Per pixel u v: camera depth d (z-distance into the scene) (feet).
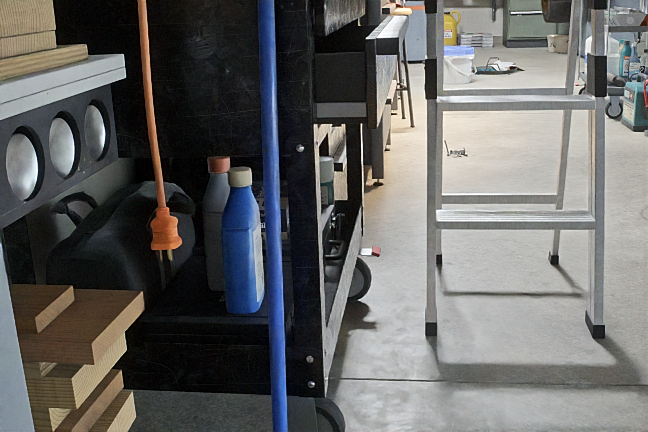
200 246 5.212
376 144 9.865
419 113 15.390
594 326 5.586
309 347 3.838
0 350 2.248
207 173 6.785
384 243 7.832
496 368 5.230
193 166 6.782
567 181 9.907
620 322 5.833
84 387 2.684
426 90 5.706
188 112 3.567
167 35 3.472
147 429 4.659
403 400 4.880
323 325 3.852
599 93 5.540
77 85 2.660
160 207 3.039
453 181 10.121
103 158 3.009
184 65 3.504
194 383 3.998
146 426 4.692
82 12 3.490
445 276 6.897
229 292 4.106
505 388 4.968
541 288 6.541
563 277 6.759
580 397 4.816
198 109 3.557
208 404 4.921
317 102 3.655
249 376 3.943
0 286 2.251
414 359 5.407
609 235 7.795
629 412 4.619
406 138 12.995
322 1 3.468
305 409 4.135
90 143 2.975
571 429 4.477
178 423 4.714
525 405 4.757
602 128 5.555
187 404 4.930
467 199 6.916
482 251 7.489
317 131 3.629
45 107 2.537
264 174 3.337
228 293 4.110
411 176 10.463
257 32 3.417
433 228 5.737
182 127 3.593
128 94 3.579
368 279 6.304
